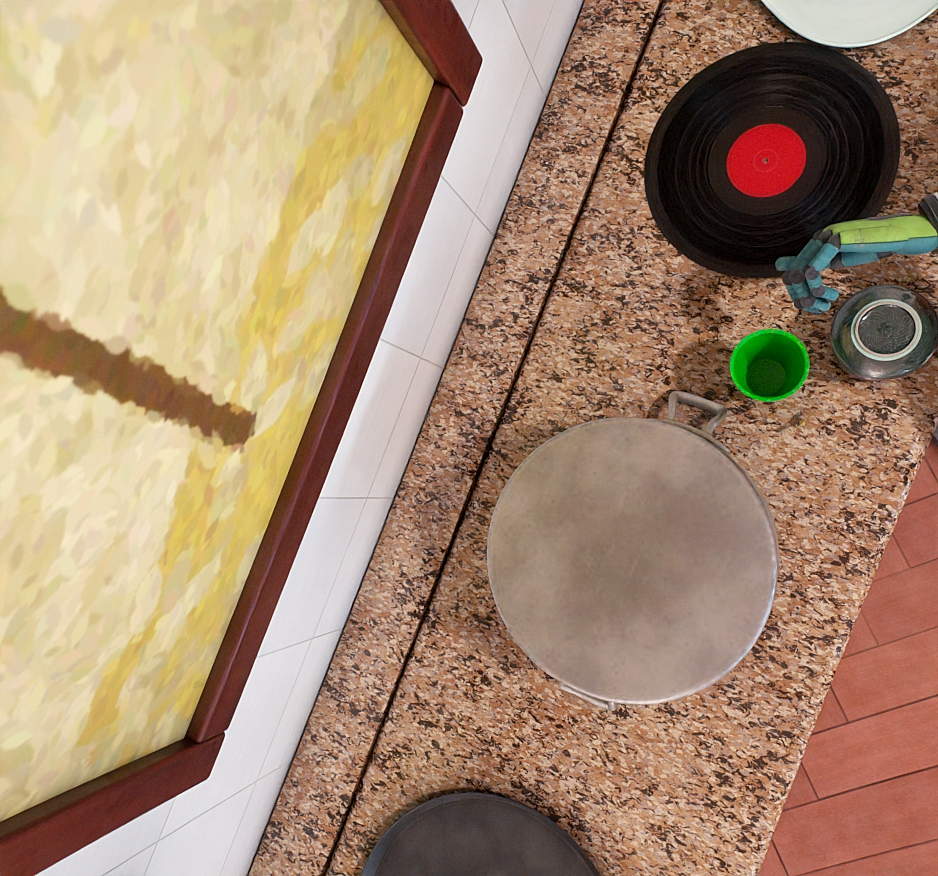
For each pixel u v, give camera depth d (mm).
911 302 979
